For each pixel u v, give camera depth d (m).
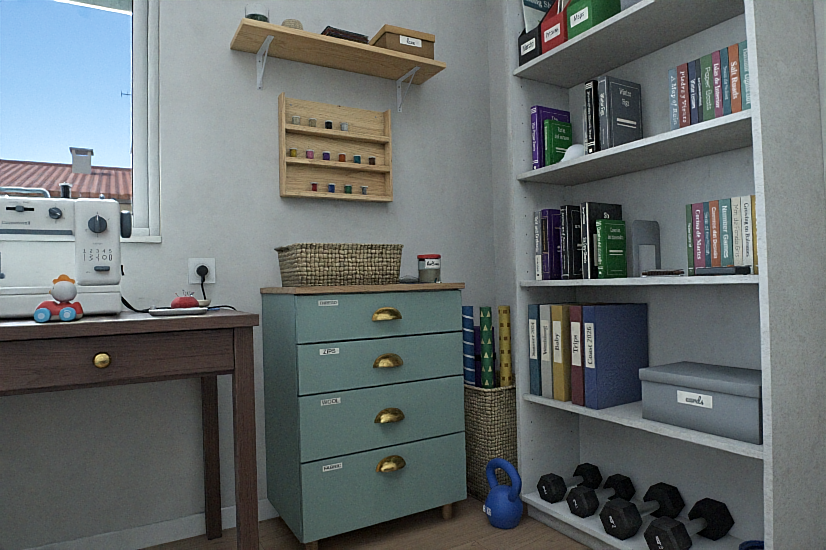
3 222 1.174
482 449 1.854
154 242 1.606
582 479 1.742
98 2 1.666
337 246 1.574
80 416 1.510
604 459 1.774
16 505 1.423
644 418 1.378
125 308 1.579
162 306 1.631
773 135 1.094
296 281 1.568
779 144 1.106
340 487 1.500
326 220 1.916
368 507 1.542
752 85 1.080
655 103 1.587
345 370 1.519
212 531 1.625
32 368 0.994
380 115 2.032
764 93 1.081
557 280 1.596
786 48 1.141
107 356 1.033
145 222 1.688
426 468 1.647
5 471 1.413
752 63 1.079
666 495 1.495
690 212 1.342
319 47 1.765
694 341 1.491
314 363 1.472
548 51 1.611
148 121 1.671
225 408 1.718
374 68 1.953
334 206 1.933
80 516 1.500
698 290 1.479
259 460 1.768
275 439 1.664
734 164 1.384
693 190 1.487
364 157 1.992
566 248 1.626
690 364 1.429
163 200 1.641
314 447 1.465
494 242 2.307
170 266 1.646
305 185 1.871
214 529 1.628
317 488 1.465
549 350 1.651
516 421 1.894
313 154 1.859
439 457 1.672
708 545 1.351
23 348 0.987
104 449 1.538
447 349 1.699
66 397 1.494
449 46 2.217
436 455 1.667
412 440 1.624
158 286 1.627
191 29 1.695
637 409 1.480
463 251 2.222
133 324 1.059
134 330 1.060
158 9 1.687
